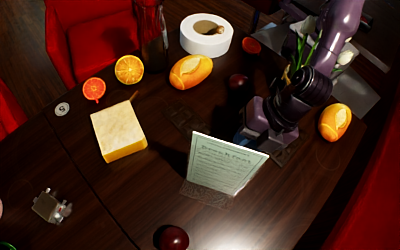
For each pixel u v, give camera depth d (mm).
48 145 487
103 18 1040
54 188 440
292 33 683
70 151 485
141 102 562
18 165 456
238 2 2704
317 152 521
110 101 558
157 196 451
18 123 571
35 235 386
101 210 428
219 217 437
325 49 286
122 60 541
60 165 467
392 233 725
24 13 2475
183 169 483
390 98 1543
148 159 489
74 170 464
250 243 414
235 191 430
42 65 1996
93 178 459
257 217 440
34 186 437
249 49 650
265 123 355
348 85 799
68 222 409
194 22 654
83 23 1017
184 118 541
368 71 2273
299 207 453
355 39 791
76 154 483
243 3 2701
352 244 709
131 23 1023
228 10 2583
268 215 443
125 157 488
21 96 1801
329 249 721
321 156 516
